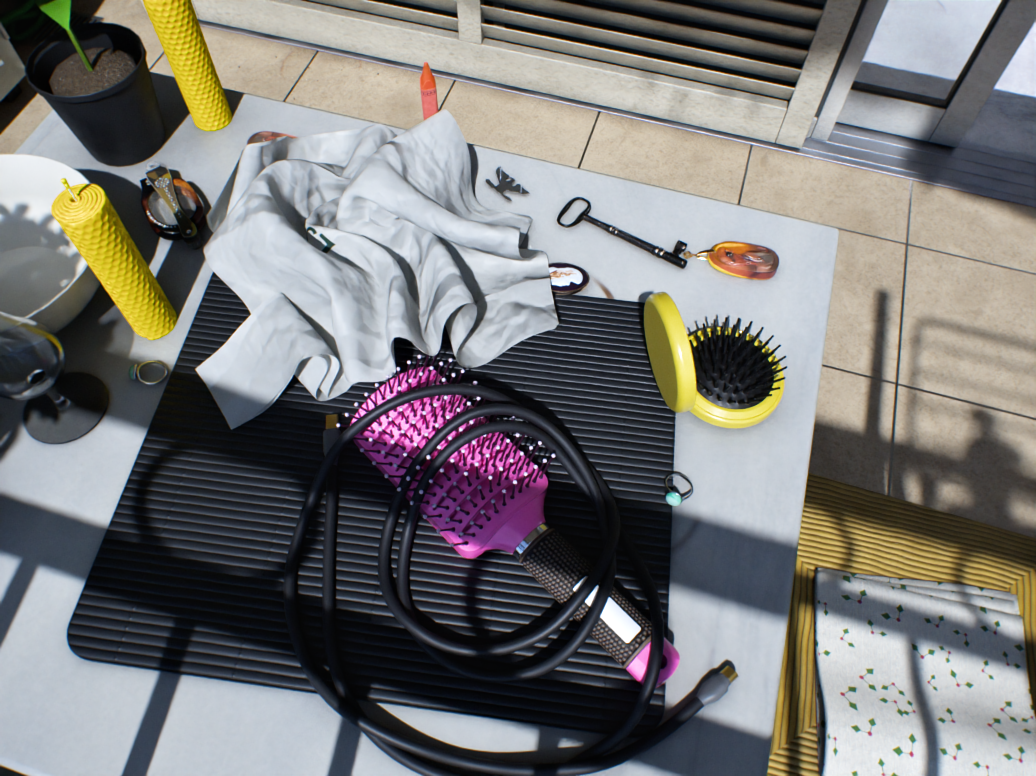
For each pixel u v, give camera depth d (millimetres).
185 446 517
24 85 1759
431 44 1732
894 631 732
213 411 530
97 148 628
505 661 452
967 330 1458
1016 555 779
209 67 631
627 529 493
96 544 488
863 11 1440
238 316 570
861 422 1358
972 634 731
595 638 450
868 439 1341
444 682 445
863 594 749
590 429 528
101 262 491
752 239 619
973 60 1523
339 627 460
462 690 443
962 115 1620
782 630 468
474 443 472
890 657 720
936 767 658
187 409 531
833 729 675
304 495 501
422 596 470
